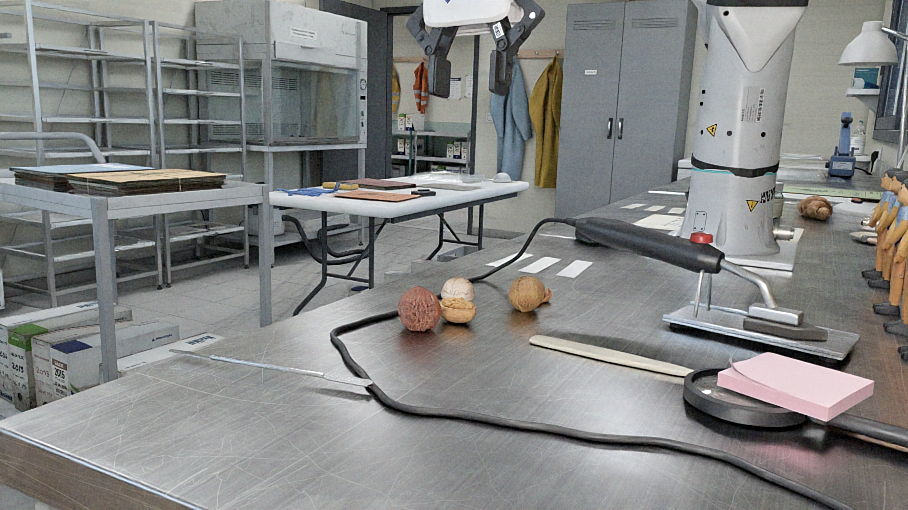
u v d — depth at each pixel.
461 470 0.389
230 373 0.520
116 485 0.374
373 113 6.490
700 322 0.656
